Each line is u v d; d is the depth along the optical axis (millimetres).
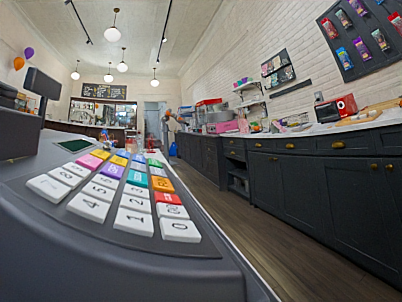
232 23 2863
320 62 1085
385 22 511
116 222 64
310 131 717
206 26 3650
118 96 6030
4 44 2459
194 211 109
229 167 1690
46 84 349
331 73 947
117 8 3009
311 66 1184
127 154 303
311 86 1144
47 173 100
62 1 2770
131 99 6051
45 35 3798
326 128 621
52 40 4039
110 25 3515
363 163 323
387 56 486
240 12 2593
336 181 413
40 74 326
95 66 5741
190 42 4304
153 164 274
